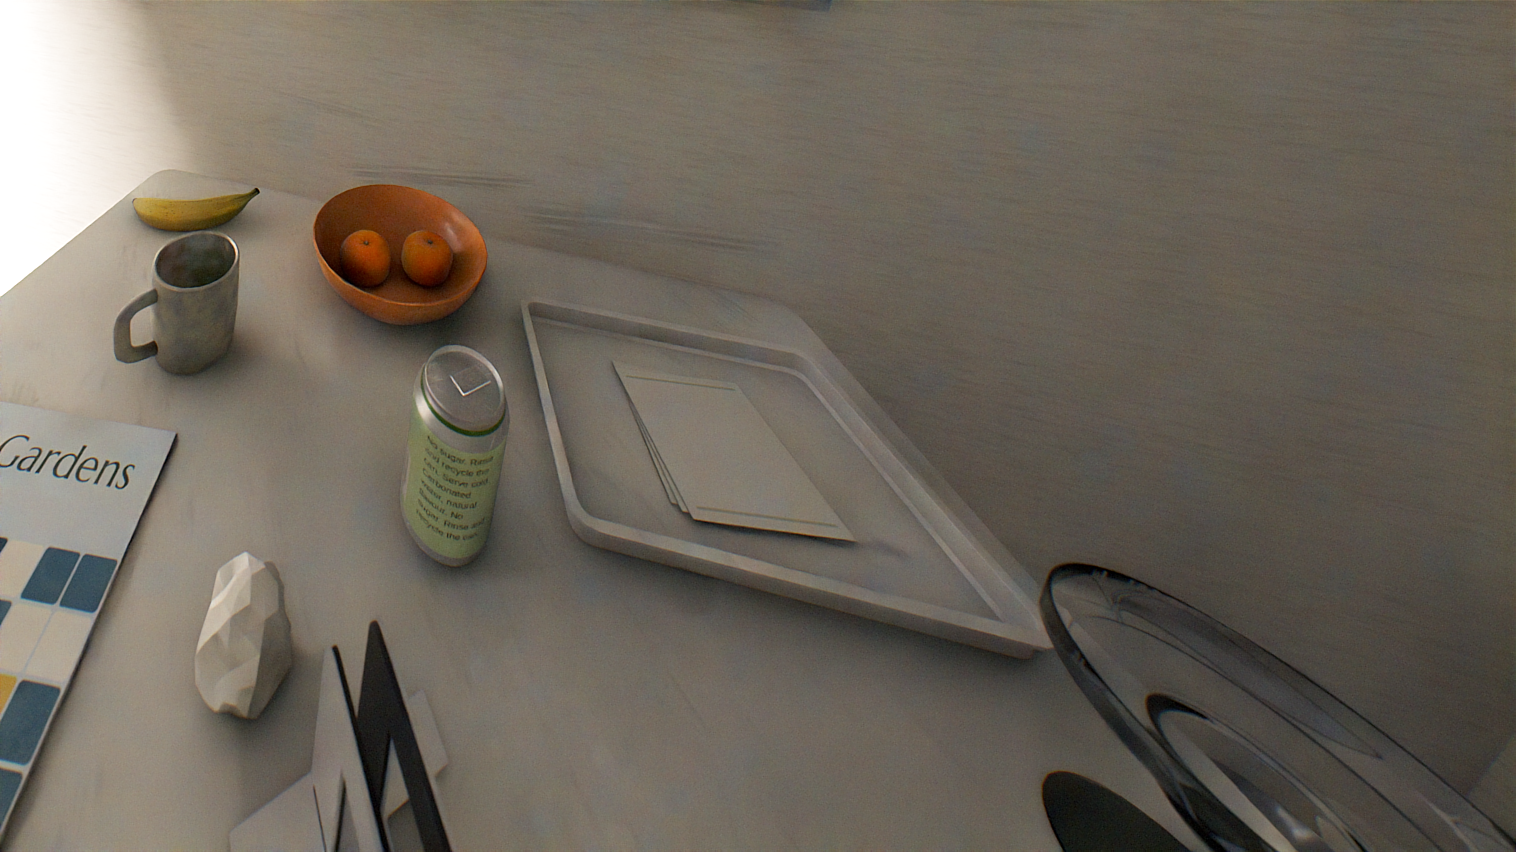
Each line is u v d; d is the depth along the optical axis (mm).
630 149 625
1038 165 529
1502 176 449
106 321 470
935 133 546
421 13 662
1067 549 580
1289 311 499
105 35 789
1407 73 453
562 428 406
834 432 425
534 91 642
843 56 555
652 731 255
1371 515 509
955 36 528
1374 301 482
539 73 637
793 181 587
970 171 544
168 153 796
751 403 446
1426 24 445
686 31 589
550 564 320
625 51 609
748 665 282
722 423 419
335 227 604
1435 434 487
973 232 552
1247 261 500
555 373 457
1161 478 547
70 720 242
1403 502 501
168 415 390
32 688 247
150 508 329
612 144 630
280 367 440
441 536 303
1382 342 486
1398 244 472
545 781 237
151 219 601
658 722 258
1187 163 499
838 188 577
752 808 235
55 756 231
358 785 181
